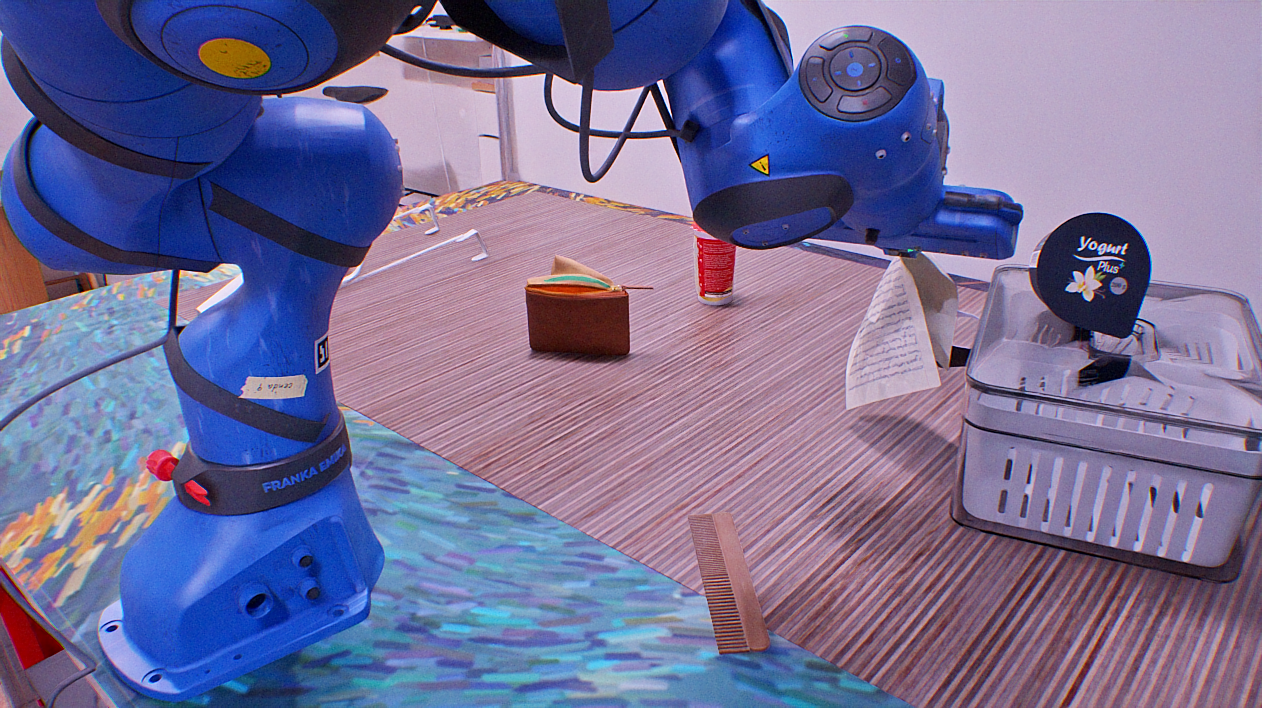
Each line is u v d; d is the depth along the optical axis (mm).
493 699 628
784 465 896
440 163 3148
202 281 1433
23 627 1598
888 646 664
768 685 634
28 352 1193
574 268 1302
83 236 551
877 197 641
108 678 650
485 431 971
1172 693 614
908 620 689
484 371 1106
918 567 747
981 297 1294
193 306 1331
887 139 564
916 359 846
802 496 846
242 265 607
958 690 623
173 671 643
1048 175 1243
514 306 1300
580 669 652
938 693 621
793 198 599
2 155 3269
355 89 2773
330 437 686
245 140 575
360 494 866
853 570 746
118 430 991
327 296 644
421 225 1684
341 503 699
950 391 1031
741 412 997
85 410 1036
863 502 834
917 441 932
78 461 932
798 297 1308
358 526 727
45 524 829
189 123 457
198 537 651
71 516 840
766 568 751
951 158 1327
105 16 303
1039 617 688
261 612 656
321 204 594
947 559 755
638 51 419
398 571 759
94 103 423
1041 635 670
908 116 557
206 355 619
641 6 394
